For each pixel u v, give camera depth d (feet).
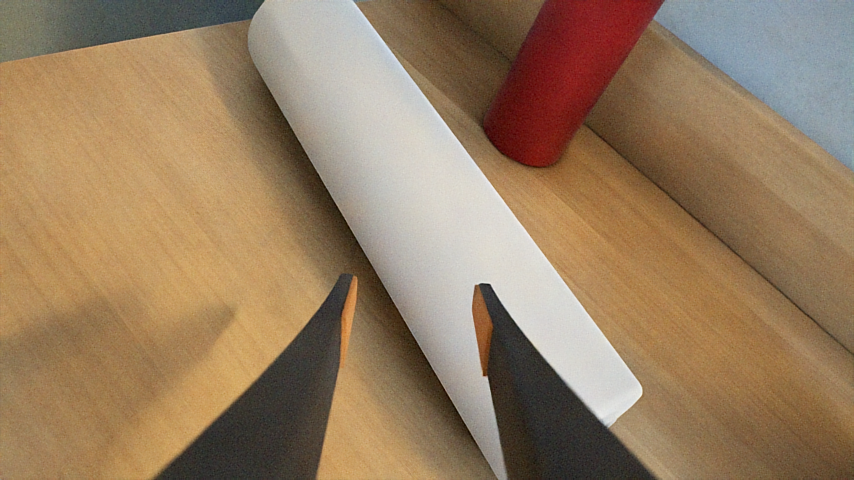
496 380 0.443
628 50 1.105
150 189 0.899
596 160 1.381
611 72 1.130
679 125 1.317
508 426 0.388
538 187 1.238
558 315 0.733
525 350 0.430
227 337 0.793
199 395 0.732
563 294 0.765
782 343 1.197
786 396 1.102
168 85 1.051
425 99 0.950
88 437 0.659
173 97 1.037
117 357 0.726
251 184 0.975
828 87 1.202
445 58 1.433
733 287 1.258
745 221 1.300
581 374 0.691
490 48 1.542
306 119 0.939
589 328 0.743
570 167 1.326
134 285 0.793
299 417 0.321
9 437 0.632
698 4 1.301
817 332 1.263
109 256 0.806
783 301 1.291
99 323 0.744
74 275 0.772
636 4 1.016
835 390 1.163
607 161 1.395
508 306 0.732
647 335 1.075
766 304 1.262
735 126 1.244
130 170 0.908
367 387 0.819
